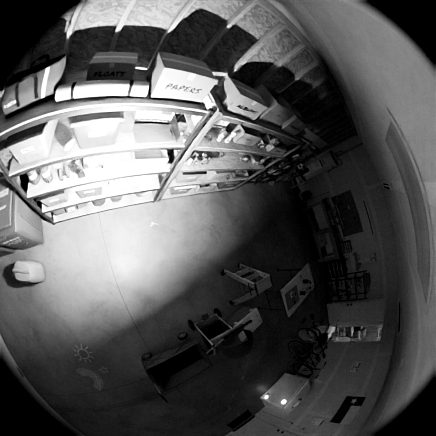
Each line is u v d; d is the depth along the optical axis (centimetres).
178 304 235.0
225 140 179.4
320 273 525.5
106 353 140.8
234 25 66.1
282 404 189.4
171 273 245.2
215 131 175.8
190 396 174.5
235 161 251.2
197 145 153.3
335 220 500.7
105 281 182.6
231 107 117.1
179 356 182.7
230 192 368.2
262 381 262.6
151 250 237.5
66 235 162.0
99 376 112.6
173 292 237.1
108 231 205.1
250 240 362.1
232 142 187.2
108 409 79.1
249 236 363.7
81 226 180.3
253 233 373.5
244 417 193.1
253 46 92.2
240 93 104.0
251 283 240.7
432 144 18.1
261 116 145.3
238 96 105.7
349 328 478.7
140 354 170.6
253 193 414.2
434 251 36.6
